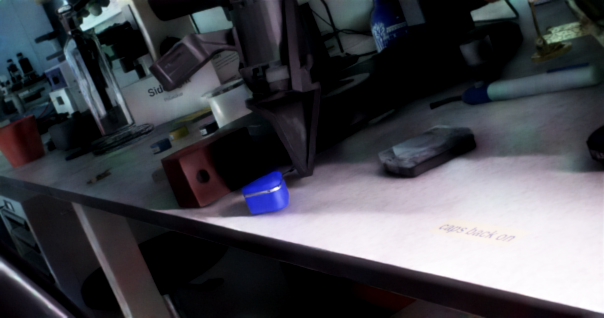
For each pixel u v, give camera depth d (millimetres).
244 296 2650
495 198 569
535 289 422
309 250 630
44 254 2430
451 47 1019
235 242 771
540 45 870
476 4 1117
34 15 4291
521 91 796
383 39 1275
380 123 943
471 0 1116
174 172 902
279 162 956
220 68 1778
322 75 1476
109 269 1589
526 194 553
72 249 2458
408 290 523
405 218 602
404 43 1224
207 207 882
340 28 2105
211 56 795
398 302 2477
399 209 627
